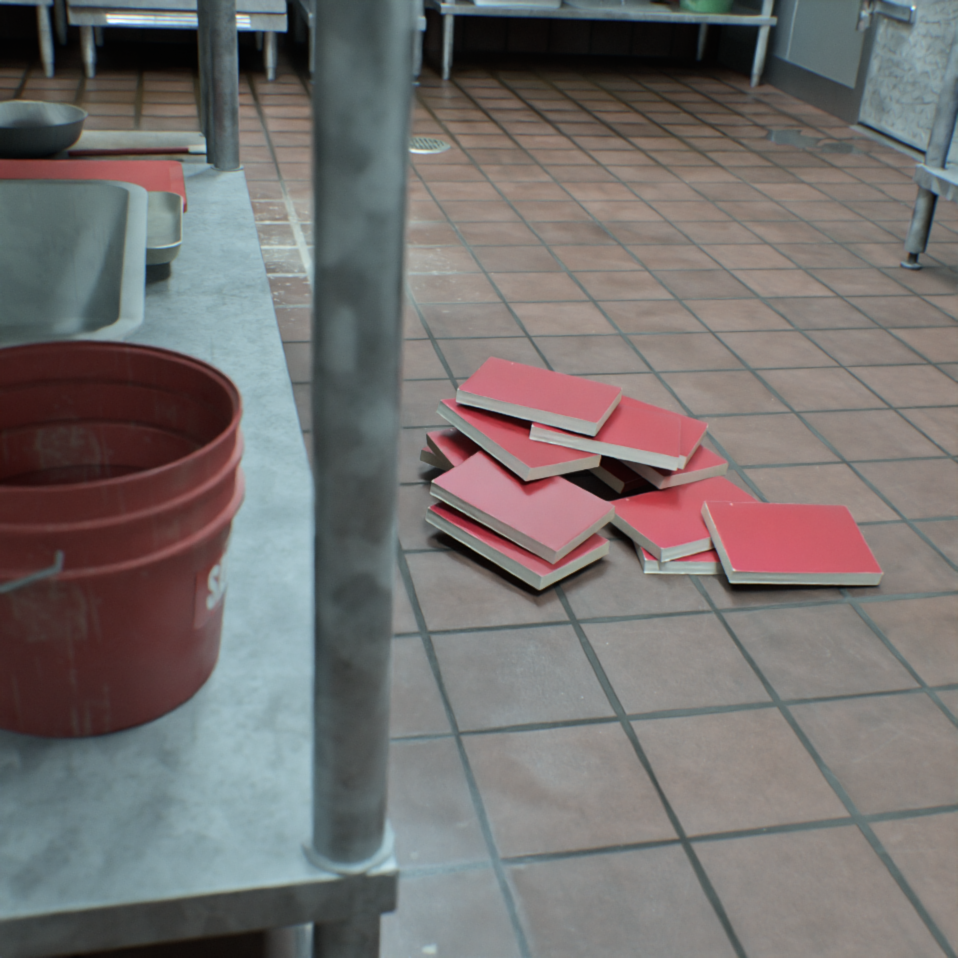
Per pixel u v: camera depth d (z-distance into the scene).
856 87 3.683
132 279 1.051
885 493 1.598
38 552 0.677
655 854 1.007
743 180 3.021
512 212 2.646
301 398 1.745
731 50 4.496
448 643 1.248
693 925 0.944
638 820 1.041
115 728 0.763
